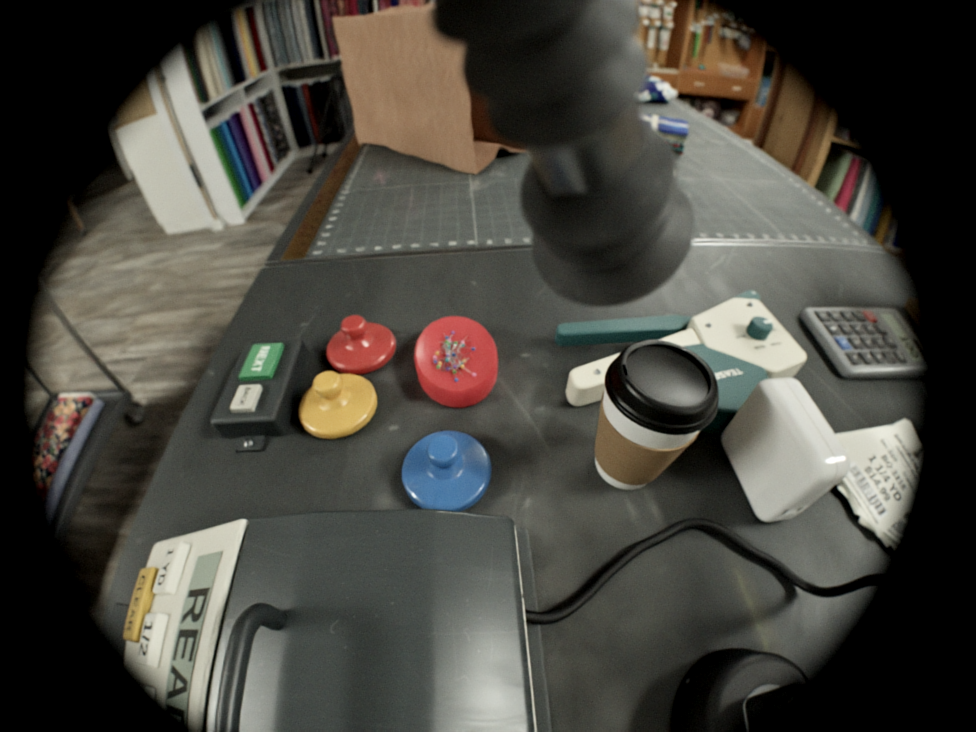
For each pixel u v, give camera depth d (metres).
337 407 0.326
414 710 0.123
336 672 0.129
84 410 1.262
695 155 0.751
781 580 0.237
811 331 0.391
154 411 1.540
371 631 0.139
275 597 0.148
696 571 0.246
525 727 0.129
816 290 0.444
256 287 0.482
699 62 3.415
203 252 2.415
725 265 0.480
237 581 0.156
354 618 0.142
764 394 0.252
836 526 0.256
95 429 1.296
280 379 0.339
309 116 3.282
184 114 2.068
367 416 0.329
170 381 1.652
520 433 0.324
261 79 2.984
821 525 0.258
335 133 3.416
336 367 0.370
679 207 0.054
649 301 0.434
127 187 3.564
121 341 1.861
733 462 0.290
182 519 0.281
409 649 0.136
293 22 2.694
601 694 0.205
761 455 0.257
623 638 0.224
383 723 0.119
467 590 0.155
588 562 0.255
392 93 0.686
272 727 0.116
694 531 0.264
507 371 0.371
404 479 0.287
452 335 0.383
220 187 2.447
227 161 2.449
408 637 0.138
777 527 0.261
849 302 0.428
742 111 3.558
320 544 0.161
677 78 3.279
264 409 0.317
